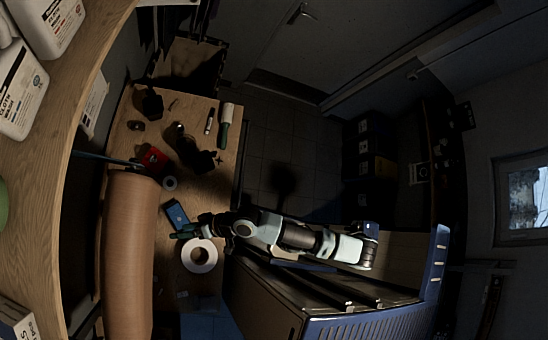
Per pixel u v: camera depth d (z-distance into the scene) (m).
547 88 0.484
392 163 1.973
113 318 0.300
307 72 1.826
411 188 1.845
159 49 1.098
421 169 1.760
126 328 0.310
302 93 2.186
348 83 1.862
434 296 0.643
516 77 0.775
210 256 0.850
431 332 0.947
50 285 0.156
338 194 2.314
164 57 0.814
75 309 0.462
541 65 0.486
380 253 1.071
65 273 0.442
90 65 0.215
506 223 0.910
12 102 0.116
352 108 2.118
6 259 0.124
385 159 1.936
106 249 0.327
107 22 0.227
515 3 0.321
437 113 1.621
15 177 0.153
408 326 0.554
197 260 0.875
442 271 0.686
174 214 0.842
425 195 1.677
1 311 0.075
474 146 1.237
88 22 0.213
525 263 0.619
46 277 0.156
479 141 1.191
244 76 1.971
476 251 1.074
